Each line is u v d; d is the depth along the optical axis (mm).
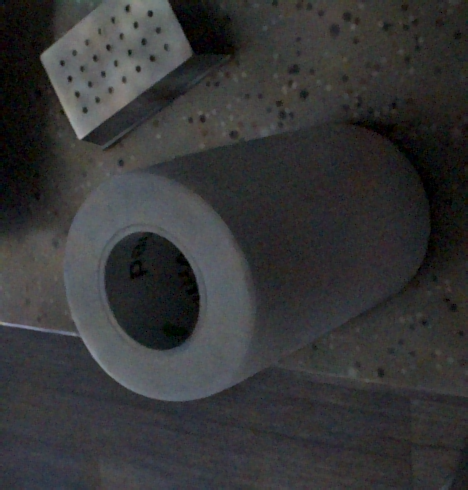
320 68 244
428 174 234
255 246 178
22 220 312
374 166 221
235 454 1480
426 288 240
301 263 188
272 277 180
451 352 240
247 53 255
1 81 305
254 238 178
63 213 301
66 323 310
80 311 199
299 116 250
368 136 233
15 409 1730
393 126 237
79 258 196
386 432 1330
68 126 293
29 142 303
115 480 1630
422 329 243
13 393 1725
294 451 1420
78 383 1632
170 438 1545
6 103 305
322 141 220
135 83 262
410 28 230
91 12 265
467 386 240
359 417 1349
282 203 190
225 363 181
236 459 1481
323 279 195
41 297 314
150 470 1582
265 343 183
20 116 303
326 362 260
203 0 257
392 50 233
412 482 1324
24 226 312
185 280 213
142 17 256
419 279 241
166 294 207
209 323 182
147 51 258
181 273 213
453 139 229
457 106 227
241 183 187
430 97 230
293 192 195
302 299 190
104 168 289
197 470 1528
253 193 186
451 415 1273
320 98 246
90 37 267
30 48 295
